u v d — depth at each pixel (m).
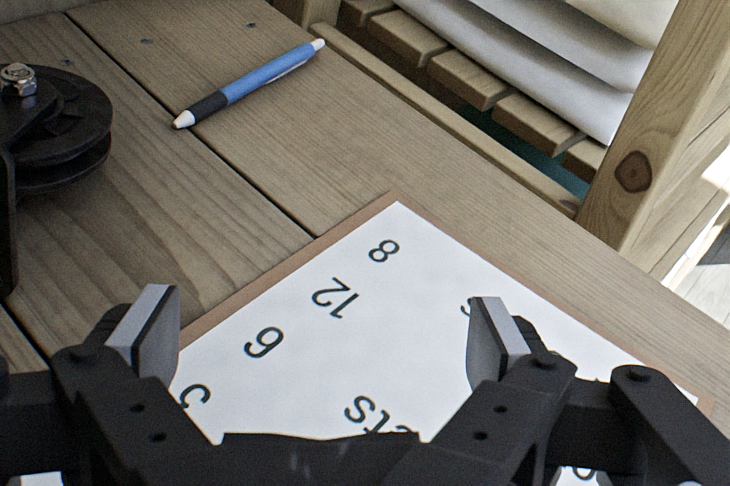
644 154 0.501
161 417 0.093
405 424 0.311
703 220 1.241
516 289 0.406
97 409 0.091
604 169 0.521
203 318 0.313
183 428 0.092
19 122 0.292
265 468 0.096
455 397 0.333
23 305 0.280
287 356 0.315
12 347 0.263
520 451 0.106
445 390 0.334
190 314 0.315
